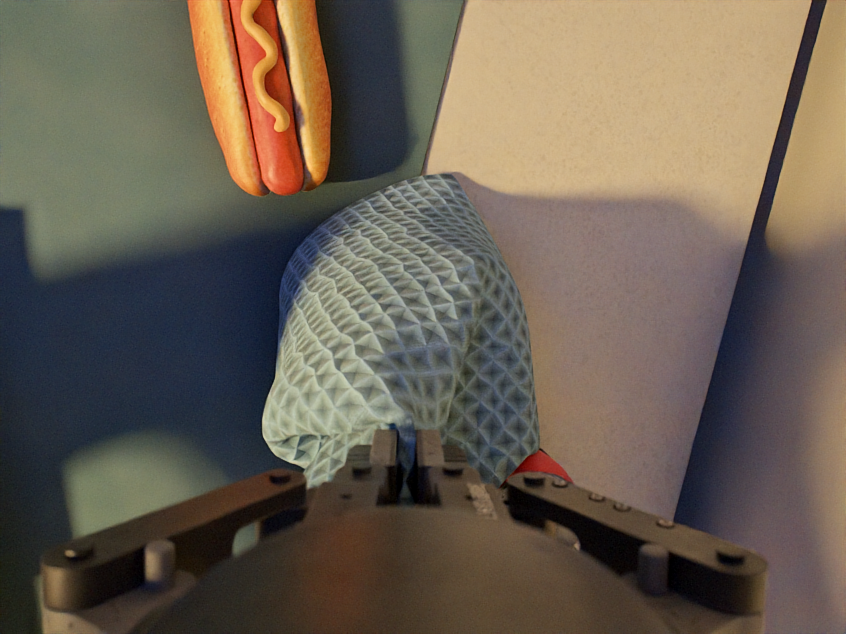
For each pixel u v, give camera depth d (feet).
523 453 0.952
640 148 1.321
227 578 0.238
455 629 0.179
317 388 0.752
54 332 1.157
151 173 1.161
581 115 1.294
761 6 1.339
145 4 1.136
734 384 1.427
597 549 0.463
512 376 0.949
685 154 1.339
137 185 1.159
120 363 1.180
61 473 1.179
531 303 1.310
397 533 0.235
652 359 1.365
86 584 0.387
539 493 0.509
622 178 1.320
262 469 1.239
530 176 1.287
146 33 1.140
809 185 1.348
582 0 1.275
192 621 0.217
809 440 1.206
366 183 1.226
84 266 1.156
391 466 0.575
